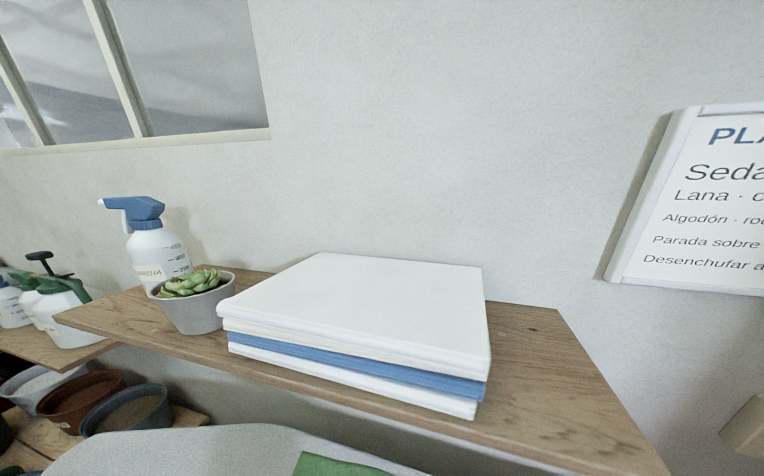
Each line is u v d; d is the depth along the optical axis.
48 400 0.839
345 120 0.354
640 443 0.185
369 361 0.222
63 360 0.566
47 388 0.877
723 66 0.232
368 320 0.223
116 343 0.630
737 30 0.221
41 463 0.760
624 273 0.313
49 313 0.560
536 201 0.323
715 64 0.233
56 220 0.701
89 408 0.819
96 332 0.341
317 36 0.322
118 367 1.023
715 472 0.403
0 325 0.704
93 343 0.623
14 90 0.608
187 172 0.483
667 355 0.352
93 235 0.675
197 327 0.310
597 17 0.243
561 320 0.341
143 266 0.382
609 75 0.257
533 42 0.264
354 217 0.413
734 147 0.240
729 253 0.274
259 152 0.417
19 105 0.624
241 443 0.507
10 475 0.716
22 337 0.649
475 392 0.196
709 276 0.288
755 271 0.273
